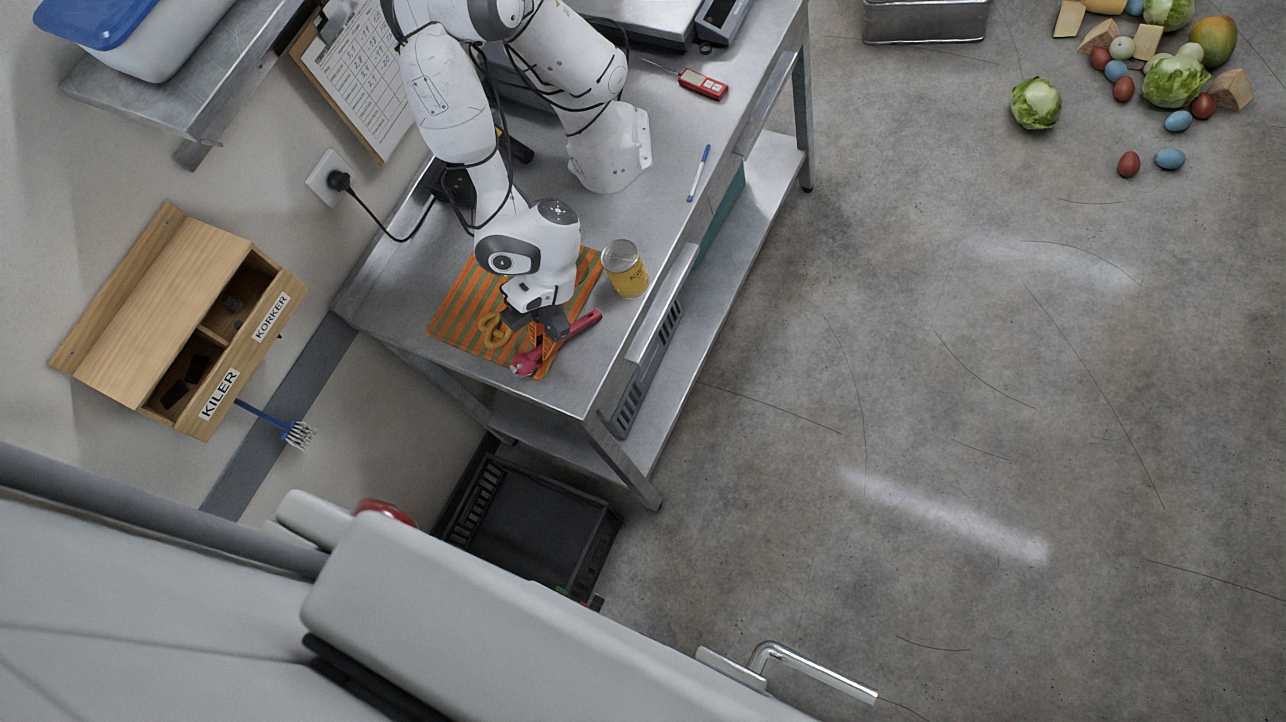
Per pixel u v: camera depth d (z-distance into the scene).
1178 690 1.949
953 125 2.709
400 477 2.190
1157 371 2.255
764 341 2.540
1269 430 2.134
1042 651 2.043
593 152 1.684
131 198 1.297
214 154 1.400
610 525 2.322
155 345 1.282
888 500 2.269
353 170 1.687
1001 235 2.516
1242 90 2.476
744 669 1.133
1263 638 1.956
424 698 0.324
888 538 2.229
